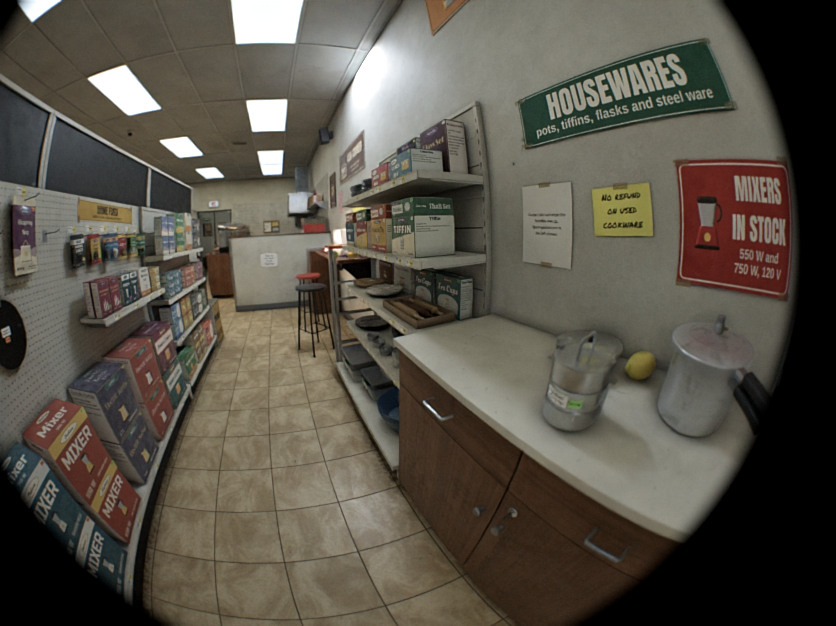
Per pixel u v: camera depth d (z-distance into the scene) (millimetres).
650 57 286
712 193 226
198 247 2388
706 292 254
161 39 1331
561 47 567
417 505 759
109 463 409
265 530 631
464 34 999
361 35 1957
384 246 1327
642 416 260
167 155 4337
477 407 478
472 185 1124
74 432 311
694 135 245
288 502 828
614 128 489
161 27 1189
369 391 1588
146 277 1246
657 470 122
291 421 1494
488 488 418
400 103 1743
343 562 512
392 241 1230
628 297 500
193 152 4534
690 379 174
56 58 633
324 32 1867
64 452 209
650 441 190
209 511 647
